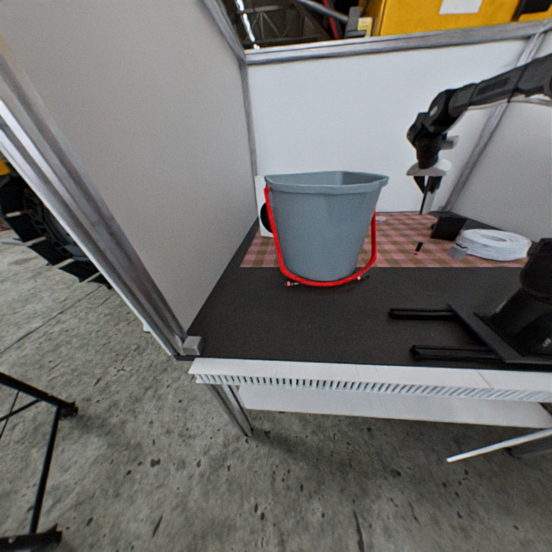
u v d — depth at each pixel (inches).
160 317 10.81
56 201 6.62
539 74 10.56
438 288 18.56
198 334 14.98
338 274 19.19
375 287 19.15
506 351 11.51
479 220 34.43
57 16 6.88
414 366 12.12
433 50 27.69
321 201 14.02
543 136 25.64
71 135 7.34
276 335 14.55
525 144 27.63
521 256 21.51
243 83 30.49
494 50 27.30
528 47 26.67
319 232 15.76
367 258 24.36
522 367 11.63
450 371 11.73
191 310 16.01
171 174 13.29
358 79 30.07
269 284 20.44
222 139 22.57
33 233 59.39
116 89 9.17
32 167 5.98
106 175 8.71
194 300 16.48
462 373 11.59
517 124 28.65
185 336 13.32
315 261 17.89
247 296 18.83
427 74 29.23
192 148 15.99
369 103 31.75
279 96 31.97
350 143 35.38
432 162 20.84
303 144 35.98
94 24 8.14
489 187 32.70
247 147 34.44
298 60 29.23
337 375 11.83
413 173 23.45
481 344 13.10
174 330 12.46
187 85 15.18
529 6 25.79
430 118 17.90
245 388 29.04
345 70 29.56
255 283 20.72
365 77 29.88
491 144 32.42
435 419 24.64
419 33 26.14
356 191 12.73
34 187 6.35
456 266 21.76
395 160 36.59
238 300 18.36
